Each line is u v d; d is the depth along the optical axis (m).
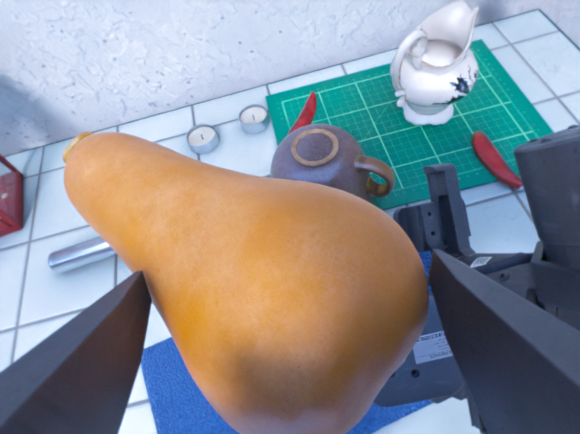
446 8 0.428
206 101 0.587
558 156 0.155
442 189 0.258
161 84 0.578
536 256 0.191
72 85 0.550
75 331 0.080
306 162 0.386
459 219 0.256
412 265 0.095
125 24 0.500
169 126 0.563
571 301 0.170
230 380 0.085
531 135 0.461
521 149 0.172
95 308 0.088
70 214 0.508
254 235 0.090
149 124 0.571
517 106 0.485
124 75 0.555
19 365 0.072
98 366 0.082
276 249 0.086
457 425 0.329
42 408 0.067
